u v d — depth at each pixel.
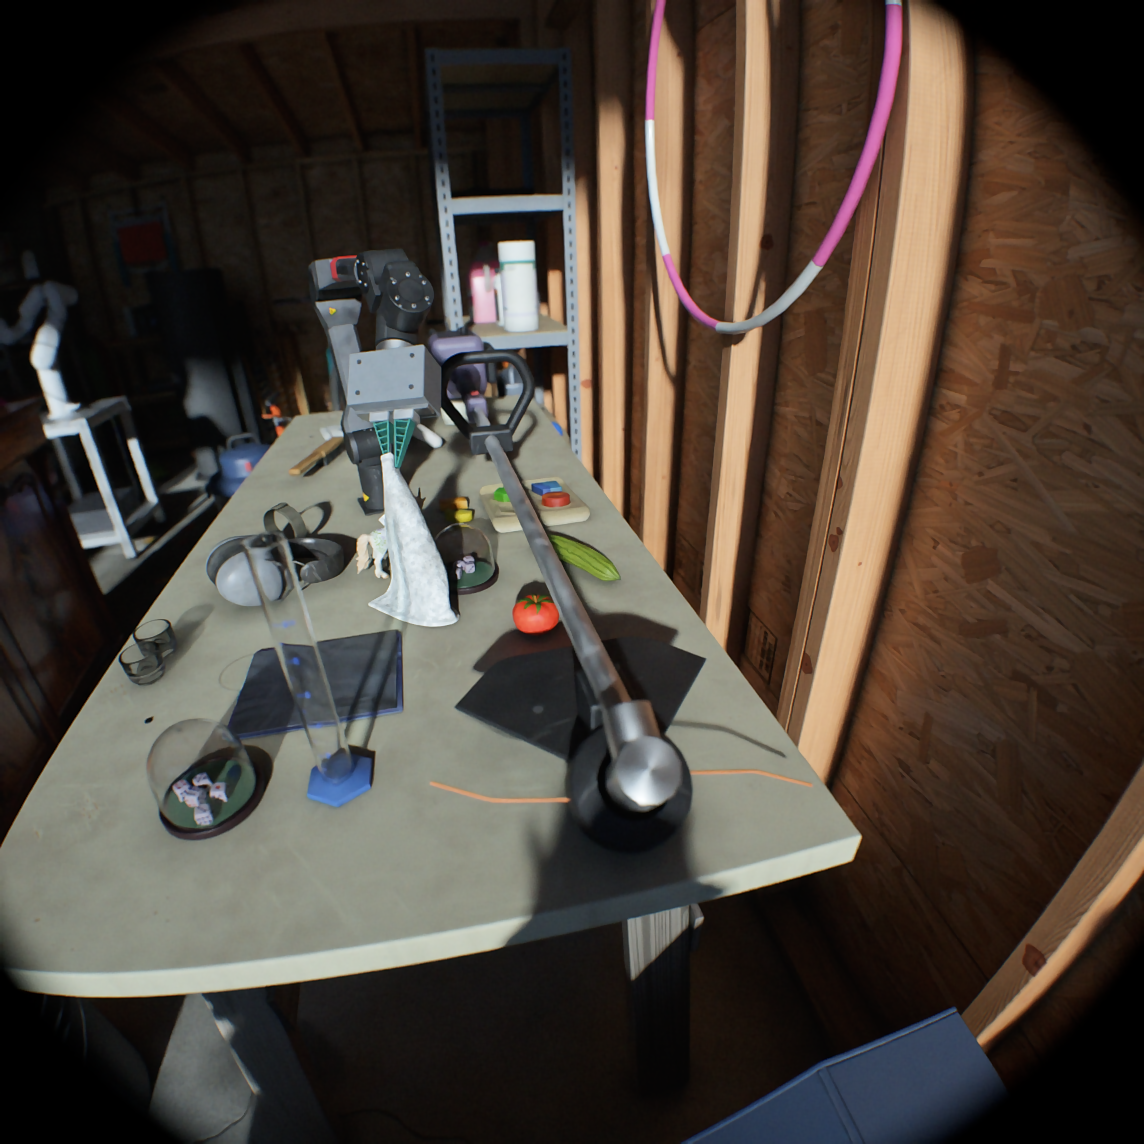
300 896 0.438
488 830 0.491
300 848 0.477
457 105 2.111
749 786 0.521
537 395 2.820
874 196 0.590
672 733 0.583
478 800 0.519
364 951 0.405
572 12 1.424
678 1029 0.835
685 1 1.012
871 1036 0.885
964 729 0.689
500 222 2.430
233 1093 0.852
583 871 0.455
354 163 3.898
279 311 4.332
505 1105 0.861
